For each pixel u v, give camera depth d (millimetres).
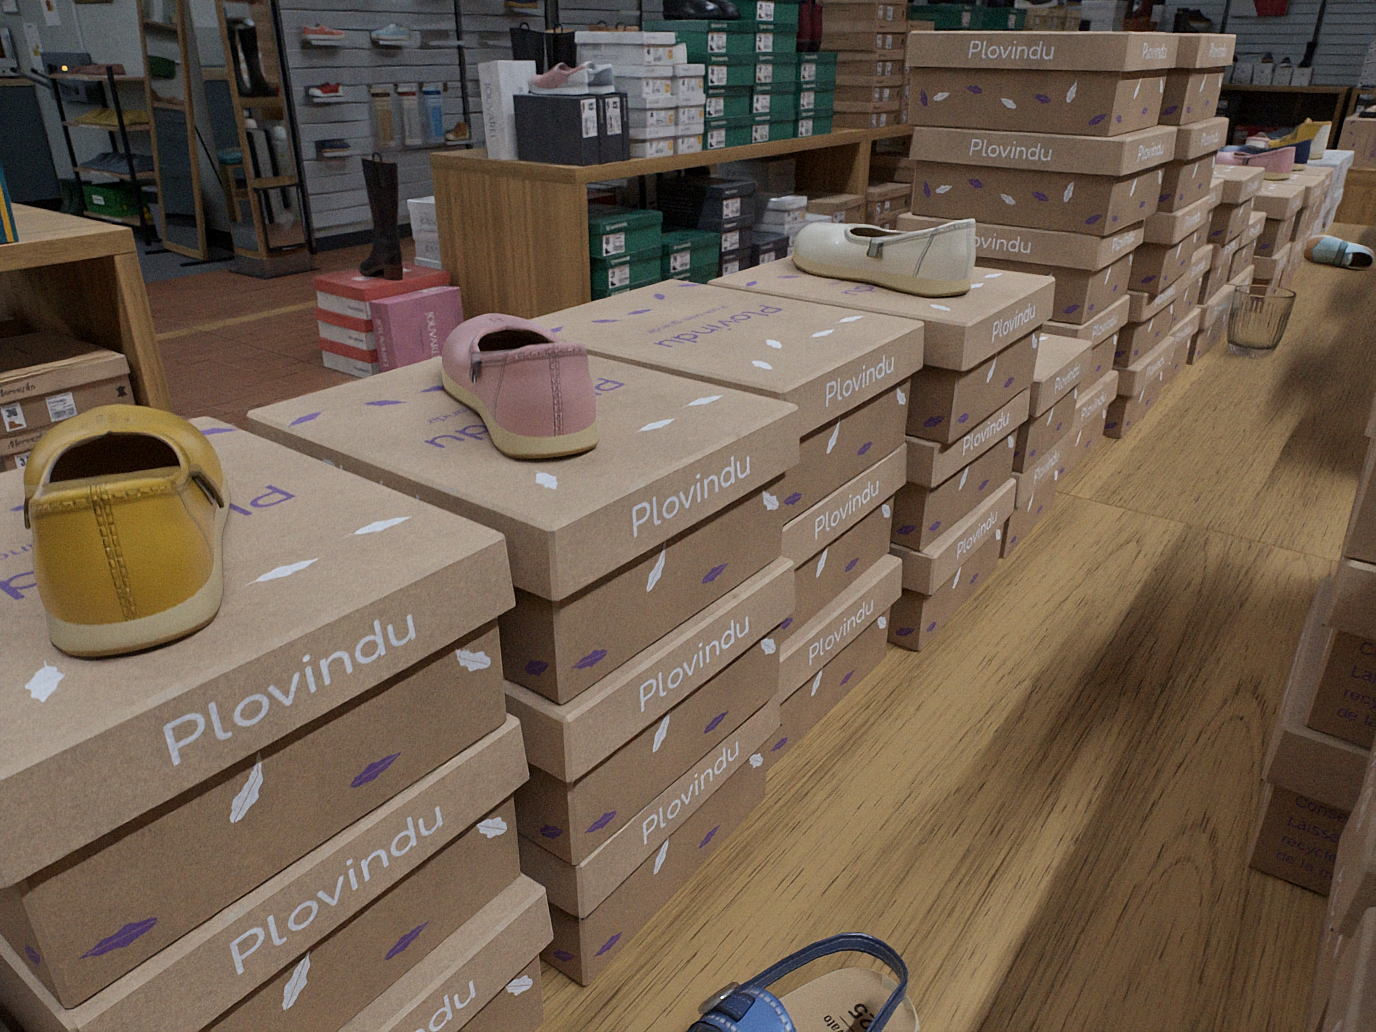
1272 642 765
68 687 274
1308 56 10514
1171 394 1300
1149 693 704
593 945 476
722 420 467
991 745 650
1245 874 552
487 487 396
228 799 299
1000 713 681
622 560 402
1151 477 1052
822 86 4656
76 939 272
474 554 350
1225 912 527
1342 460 1099
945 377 655
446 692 362
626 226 3730
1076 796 608
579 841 435
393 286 3834
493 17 6747
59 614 279
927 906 529
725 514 466
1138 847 569
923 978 489
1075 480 1044
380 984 377
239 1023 326
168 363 4076
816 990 460
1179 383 1342
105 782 262
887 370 604
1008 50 902
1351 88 10586
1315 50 10931
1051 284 750
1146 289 1080
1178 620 793
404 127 6294
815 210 4981
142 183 6723
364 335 3818
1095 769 630
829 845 569
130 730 265
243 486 397
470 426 461
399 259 3837
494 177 3741
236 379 3898
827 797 605
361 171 6259
